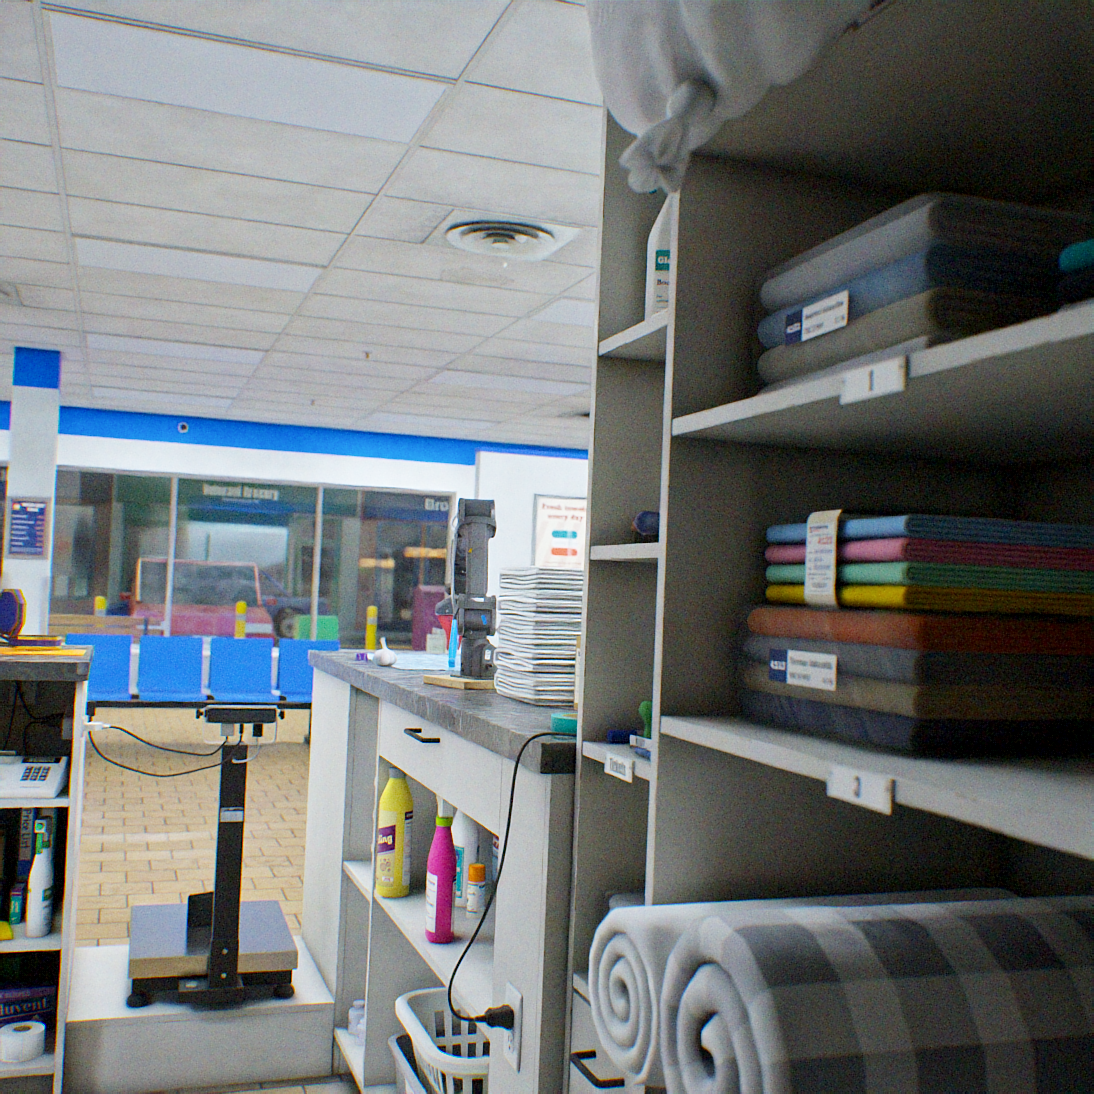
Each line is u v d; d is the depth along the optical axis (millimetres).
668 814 1383
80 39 3605
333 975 3237
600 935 1298
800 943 995
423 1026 2870
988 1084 956
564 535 8345
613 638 1753
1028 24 1064
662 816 1380
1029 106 1237
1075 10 1036
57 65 3798
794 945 992
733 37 972
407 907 2679
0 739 3484
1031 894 1485
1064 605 1162
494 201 4970
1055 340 825
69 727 3111
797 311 1292
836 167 1433
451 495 12927
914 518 1121
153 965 3084
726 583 1413
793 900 1317
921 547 1119
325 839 3458
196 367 9213
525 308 6834
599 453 1751
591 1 1167
